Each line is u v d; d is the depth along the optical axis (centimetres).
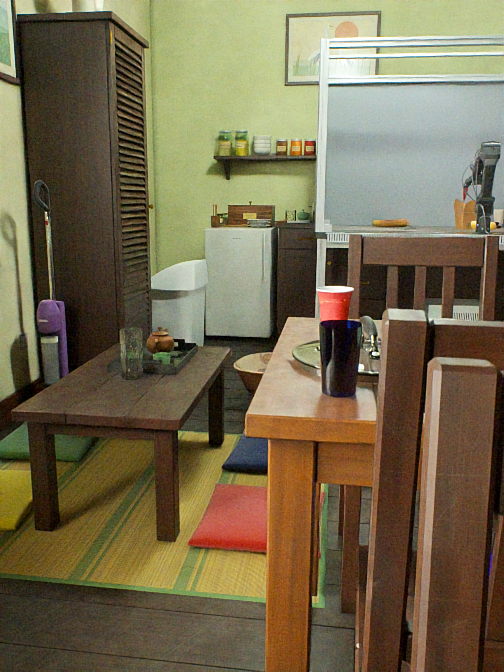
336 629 150.9
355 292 179.7
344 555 153.0
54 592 164.3
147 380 213.9
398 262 178.2
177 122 485.6
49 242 284.1
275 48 463.9
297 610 94.2
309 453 88.5
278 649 96.1
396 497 55.3
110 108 280.7
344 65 458.7
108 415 179.0
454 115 379.7
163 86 481.3
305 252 438.5
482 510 35.2
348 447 88.3
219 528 187.8
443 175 387.9
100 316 302.5
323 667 138.6
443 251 176.4
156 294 370.4
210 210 496.6
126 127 302.9
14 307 287.0
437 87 377.5
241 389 342.7
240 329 455.7
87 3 289.5
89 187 289.6
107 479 230.4
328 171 395.4
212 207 495.9
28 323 300.7
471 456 35.0
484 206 303.7
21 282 292.6
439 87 377.4
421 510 38.1
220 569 174.6
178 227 503.2
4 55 268.9
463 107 378.2
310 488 89.6
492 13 438.7
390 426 53.1
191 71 476.0
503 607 58.6
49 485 190.4
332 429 84.1
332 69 460.5
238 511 197.2
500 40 283.6
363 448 88.1
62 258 298.9
